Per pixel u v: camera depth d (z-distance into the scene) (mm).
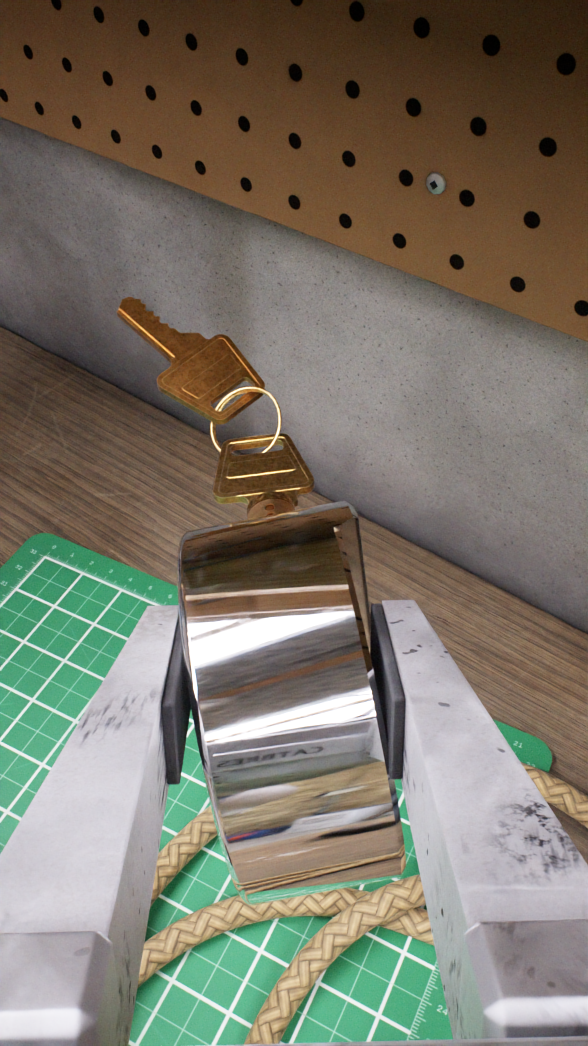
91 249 545
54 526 515
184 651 147
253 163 370
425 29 291
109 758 121
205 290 505
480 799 112
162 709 137
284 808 144
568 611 481
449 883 103
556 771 412
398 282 418
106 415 581
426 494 494
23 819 110
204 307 514
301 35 320
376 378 464
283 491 222
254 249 462
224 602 150
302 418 519
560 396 401
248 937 359
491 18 277
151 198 485
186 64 360
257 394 243
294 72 331
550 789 390
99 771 119
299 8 315
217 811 144
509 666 451
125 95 391
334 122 334
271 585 151
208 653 146
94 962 86
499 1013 81
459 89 297
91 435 568
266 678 144
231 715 143
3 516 521
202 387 244
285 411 525
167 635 155
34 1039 80
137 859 112
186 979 349
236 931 361
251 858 148
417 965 352
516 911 95
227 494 223
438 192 323
